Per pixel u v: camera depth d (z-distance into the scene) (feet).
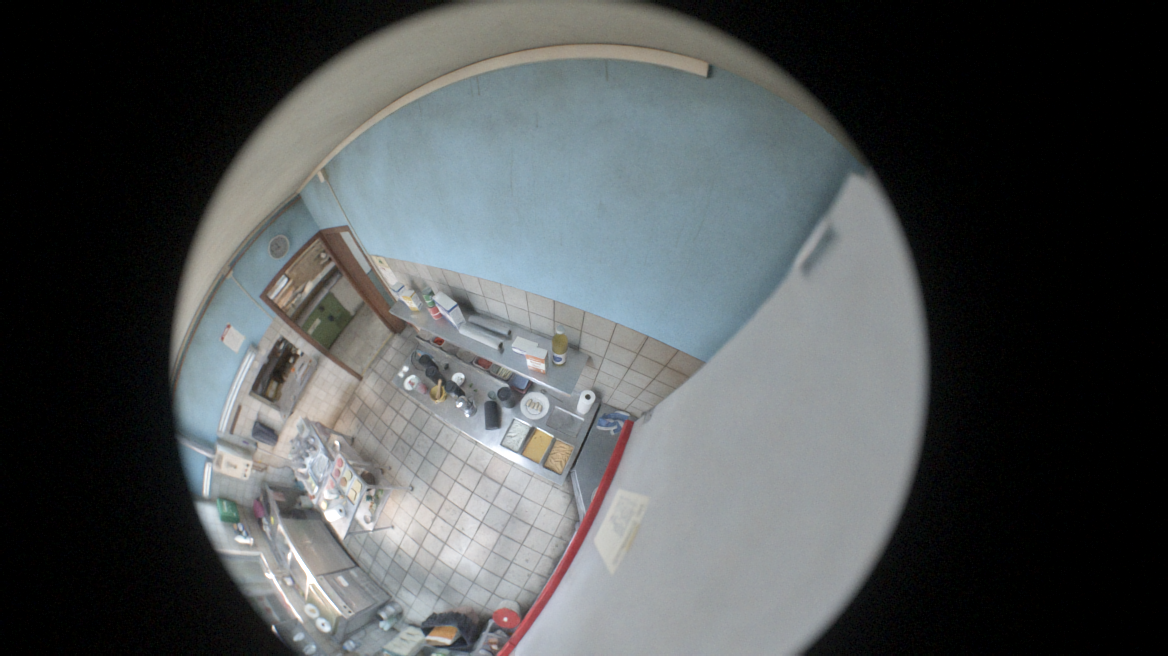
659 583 0.496
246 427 3.000
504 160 1.602
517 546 6.178
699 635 0.195
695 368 2.918
